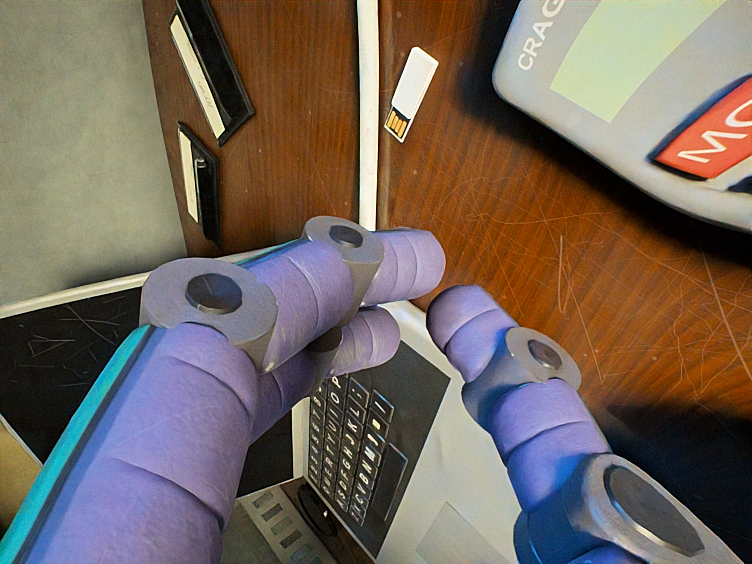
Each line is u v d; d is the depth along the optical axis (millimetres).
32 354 257
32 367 263
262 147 291
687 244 119
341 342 62
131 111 409
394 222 221
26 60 323
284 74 239
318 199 265
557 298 166
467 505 251
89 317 253
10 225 399
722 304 120
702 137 96
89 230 457
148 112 420
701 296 122
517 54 118
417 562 346
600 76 104
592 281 151
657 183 106
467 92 158
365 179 213
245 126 296
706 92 95
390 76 183
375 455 318
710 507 151
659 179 105
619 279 141
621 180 126
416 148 190
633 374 150
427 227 205
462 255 195
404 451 283
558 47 108
